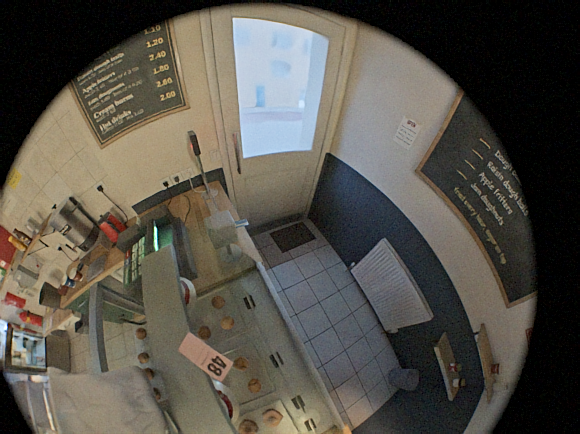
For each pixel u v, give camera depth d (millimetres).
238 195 1284
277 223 1899
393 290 1079
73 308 713
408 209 754
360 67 308
